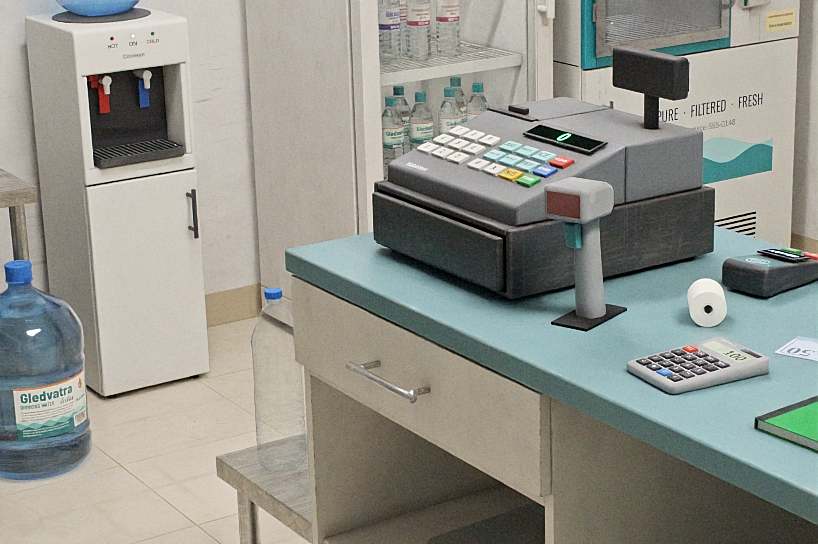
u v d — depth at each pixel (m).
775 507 2.473
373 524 2.878
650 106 2.548
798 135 5.459
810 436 1.906
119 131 4.559
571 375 2.144
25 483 4.114
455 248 2.474
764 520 2.466
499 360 2.249
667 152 2.509
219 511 3.936
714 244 2.657
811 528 2.525
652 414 2.016
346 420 2.805
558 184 2.259
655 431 2.004
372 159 4.526
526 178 2.446
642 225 2.502
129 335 4.586
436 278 2.534
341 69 4.533
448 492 2.954
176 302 4.639
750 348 2.217
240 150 5.077
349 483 2.838
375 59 4.460
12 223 4.298
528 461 2.239
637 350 2.222
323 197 4.739
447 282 2.515
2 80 4.642
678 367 2.112
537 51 4.735
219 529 3.847
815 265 2.453
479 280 2.437
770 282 2.391
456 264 2.480
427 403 2.425
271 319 5.206
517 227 2.397
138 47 4.412
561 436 2.223
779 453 1.900
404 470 2.892
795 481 1.829
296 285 2.691
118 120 4.550
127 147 4.537
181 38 4.470
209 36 4.939
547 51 4.750
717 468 1.923
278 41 4.792
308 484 3.033
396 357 2.473
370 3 4.414
